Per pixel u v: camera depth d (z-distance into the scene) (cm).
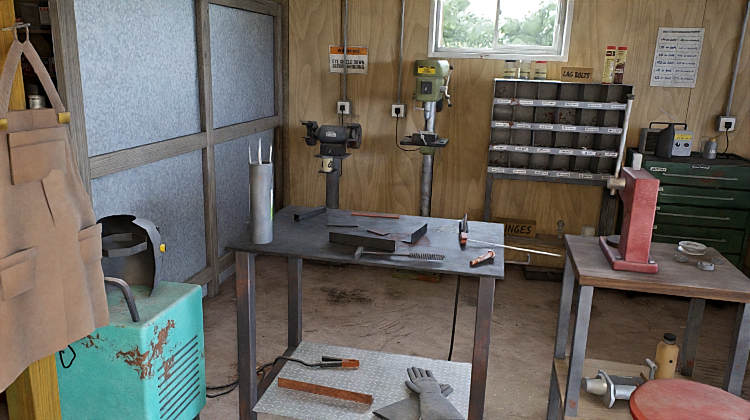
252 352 204.6
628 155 393.9
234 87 372.7
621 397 201.4
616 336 328.3
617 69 374.2
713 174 350.9
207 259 353.8
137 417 192.4
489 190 398.7
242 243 196.2
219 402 252.7
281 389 222.2
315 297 365.7
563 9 398.0
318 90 439.4
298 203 464.9
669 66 386.4
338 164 417.0
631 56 390.0
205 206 345.4
